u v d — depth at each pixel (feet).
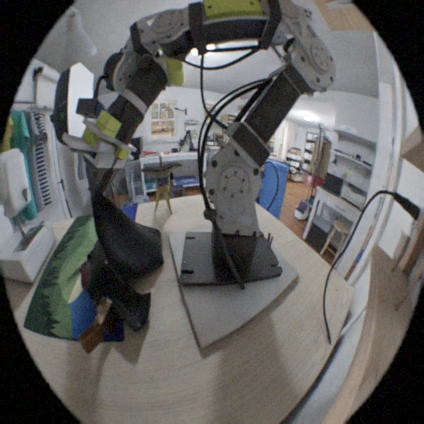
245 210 0.604
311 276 0.734
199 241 0.941
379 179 1.595
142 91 0.452
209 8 0.250
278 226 1.283
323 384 0.177
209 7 0.247
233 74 6.000
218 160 0.550
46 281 0.331
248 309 0.568
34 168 0.828
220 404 0.232
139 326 0.413
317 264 0.819
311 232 5.279
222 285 0.689
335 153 4.162
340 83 2.633
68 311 0.318
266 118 0.446
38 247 0.364
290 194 11.210
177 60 0.457
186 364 0.366
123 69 0.388
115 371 0.241
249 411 0.195
